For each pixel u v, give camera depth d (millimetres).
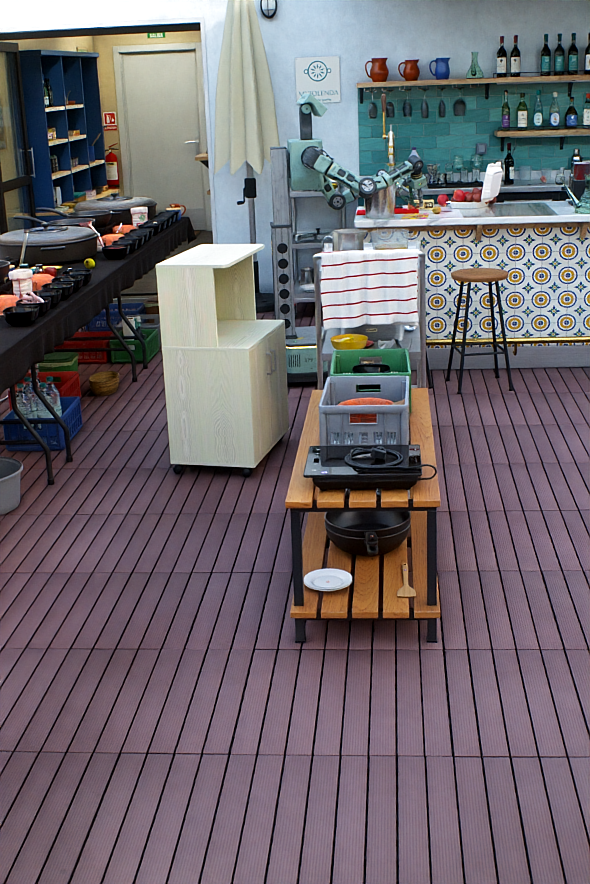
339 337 5291
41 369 6724
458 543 4446
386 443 3923
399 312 4937
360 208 7242
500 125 8821
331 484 3580
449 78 8755
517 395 6399
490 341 6823
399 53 8727
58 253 6565
